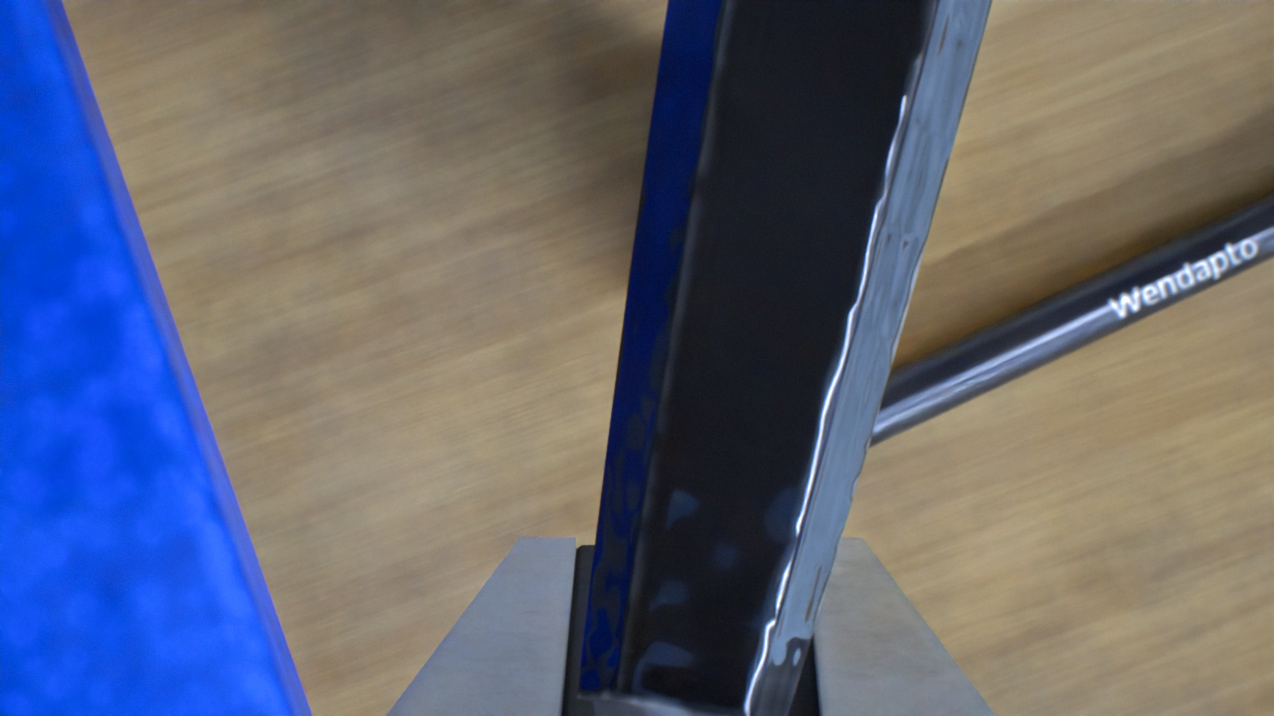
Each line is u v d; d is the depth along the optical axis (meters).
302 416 0.395
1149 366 0.394
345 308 0.397
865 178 0.123
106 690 0.340
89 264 0.347
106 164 0.357
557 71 0.401
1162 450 0.392
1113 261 0.396
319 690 0.389
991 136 0.399
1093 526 0.391
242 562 0.346
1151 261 0.388
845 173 0.123
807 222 0.123
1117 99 0.399
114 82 0.402
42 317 0.346
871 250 0.123
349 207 0.399
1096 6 0.401
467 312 0.397
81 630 0.341
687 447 0.124
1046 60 0.400
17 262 0.347
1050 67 0.400
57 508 0.343
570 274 0.397
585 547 0.154
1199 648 0.388
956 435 0.393
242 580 0.344
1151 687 0.387
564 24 0.402
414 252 0.398
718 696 0.124
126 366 0.345
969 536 0.391
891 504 0.391
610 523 0.127
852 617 0.144
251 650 0.341
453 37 0.402
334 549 0.392
